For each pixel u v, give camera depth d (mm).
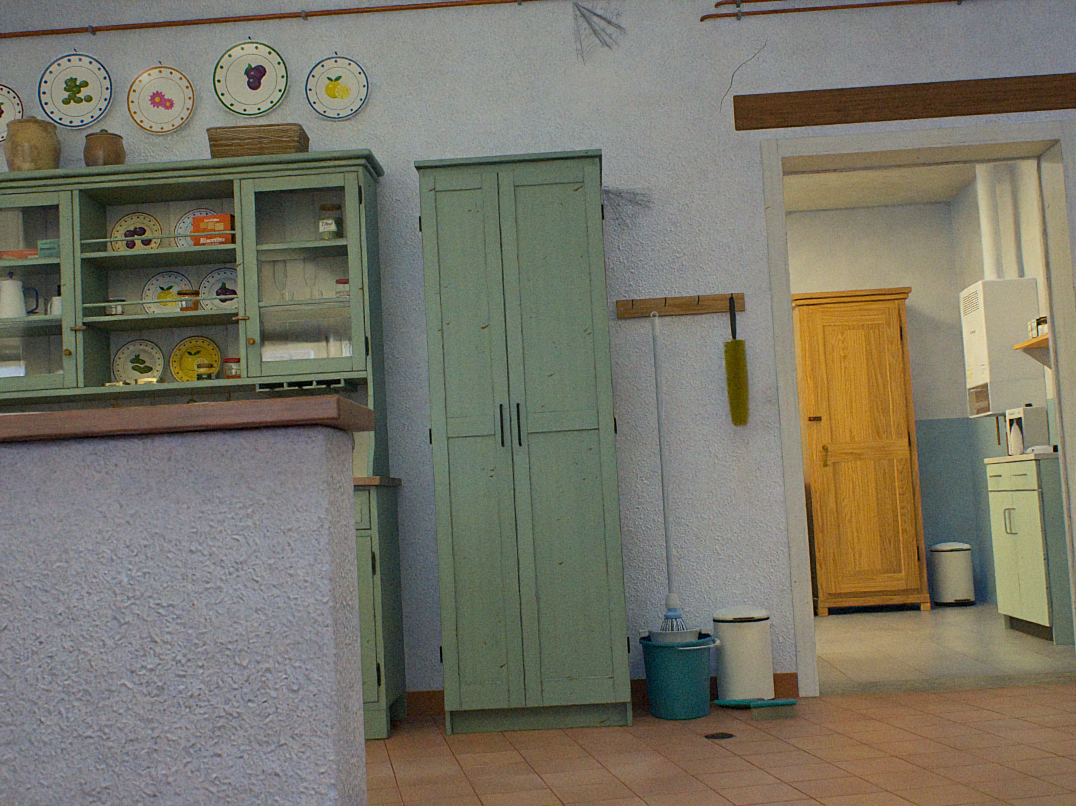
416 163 4670
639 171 5141
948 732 4094
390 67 5216
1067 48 5108
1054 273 5221
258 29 5250
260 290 5109
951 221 8679
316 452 2399
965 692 4850
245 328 4855
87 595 2396
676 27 5179
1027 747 3801
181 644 2382
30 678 2389
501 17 5212
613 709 4554
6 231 5205
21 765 2377
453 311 4641
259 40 5247
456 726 4572
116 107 5250
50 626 2394
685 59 5168
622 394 5077
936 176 7962
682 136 5145
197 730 2369
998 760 3648
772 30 5162
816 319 8182
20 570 2405
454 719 4574
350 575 2571
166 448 2411
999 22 5127
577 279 4631
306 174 4889
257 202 5143
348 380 4898
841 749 3922
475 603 4559
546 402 4603
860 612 8153
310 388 4842
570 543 4561
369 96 5210
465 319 4637
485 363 4622
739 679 4759
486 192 4661
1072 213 5046
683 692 4595
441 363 4621
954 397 8590
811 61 5146
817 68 5143
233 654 2377
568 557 4558
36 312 5129
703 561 5015
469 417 4602
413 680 5027
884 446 8103
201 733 2368
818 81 5139
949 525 8528
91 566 2400
